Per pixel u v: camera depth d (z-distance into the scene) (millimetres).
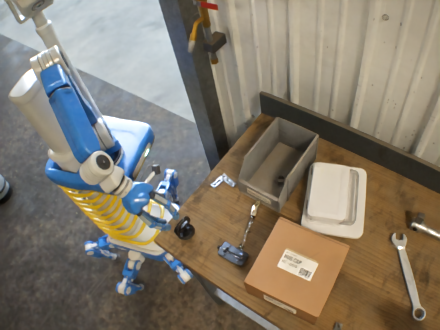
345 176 986
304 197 1047
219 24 1145
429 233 887
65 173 1227
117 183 868
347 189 963
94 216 1475
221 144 1666
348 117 1100
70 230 2101
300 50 1016
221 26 1147
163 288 1808
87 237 2055
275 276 811
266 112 1251
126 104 2712
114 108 2708
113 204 1437
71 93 873
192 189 2154
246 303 887
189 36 1143
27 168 2480
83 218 2141
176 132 2451
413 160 954
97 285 1862
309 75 1072
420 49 753
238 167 1147
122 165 1206
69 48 3418
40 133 1097
